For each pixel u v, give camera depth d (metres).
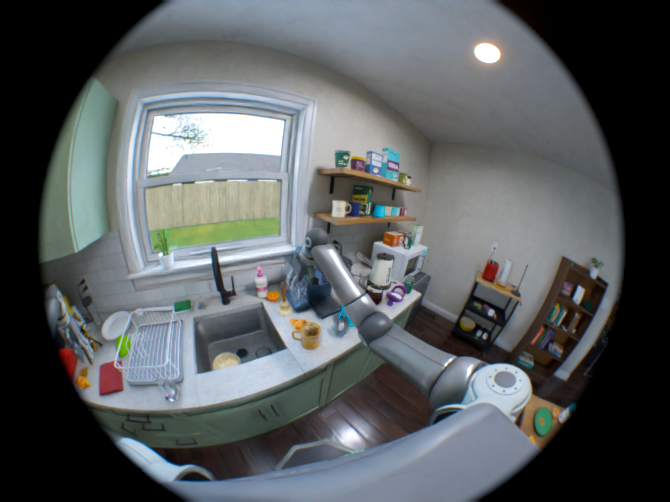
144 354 0.279
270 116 0.773
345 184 1.144
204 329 0.646
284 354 0.548
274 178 0.903
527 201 0.930
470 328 1.390
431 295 2.153
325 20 0.287
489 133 0.918
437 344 1.502
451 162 1.654
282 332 0.659
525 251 1.018
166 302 0.593
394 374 1.201
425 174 1.885
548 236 0.733
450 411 0.093
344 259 0.762
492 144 1.083
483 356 1.145
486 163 1.272
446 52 0.320
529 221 0.944
